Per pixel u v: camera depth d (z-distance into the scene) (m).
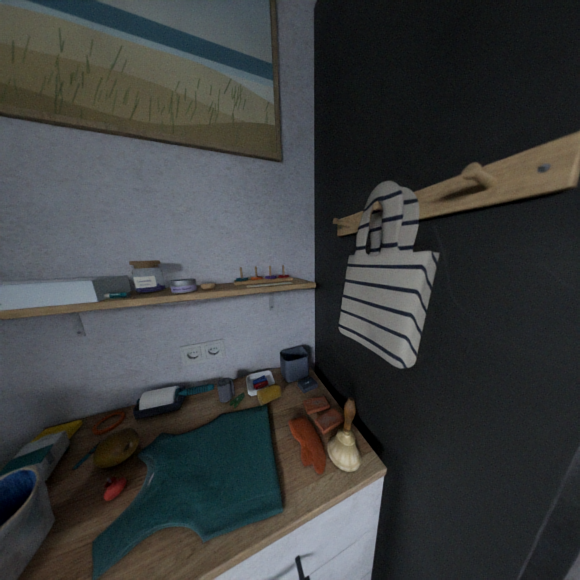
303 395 0.614
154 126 0.470
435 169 0.286
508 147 0.212
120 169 0.471
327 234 0.612
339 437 0.412
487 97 0.223
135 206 0.497
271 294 0.693
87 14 0.393
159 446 0.452
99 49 0.410
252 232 0.623
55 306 0.361
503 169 0.207
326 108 0.538
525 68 0.194
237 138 0.542
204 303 0.617
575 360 0.185
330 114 0.523
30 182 0.421
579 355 0.183
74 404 0.545
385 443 0.460
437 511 0.347
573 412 0.190
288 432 0.486
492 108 0.221
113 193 0.476
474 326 0.261
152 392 0.571
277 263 0.680
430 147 0.289
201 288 0.526
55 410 0.531
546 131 0.187
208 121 0.508
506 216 0.220
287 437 0.472
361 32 0.390
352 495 0.376
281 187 0.626
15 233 0.429
